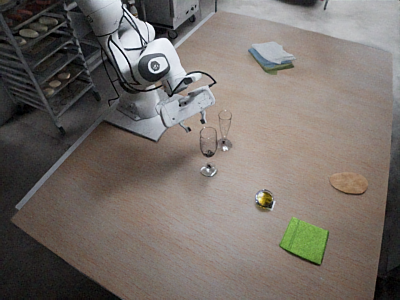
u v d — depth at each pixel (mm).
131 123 1255
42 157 2234
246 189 1043
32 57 1934
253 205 1000
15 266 1658
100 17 756
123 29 1022
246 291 814
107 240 926
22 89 2259
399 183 1983
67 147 2296
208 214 983
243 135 1212
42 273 1634
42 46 2014
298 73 1490
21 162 2205
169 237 932
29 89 2250
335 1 4108
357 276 821
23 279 1607
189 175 1089
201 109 977
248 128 1237
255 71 1503
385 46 3242
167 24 3156
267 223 954
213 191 1041
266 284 824
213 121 1269
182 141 1199
